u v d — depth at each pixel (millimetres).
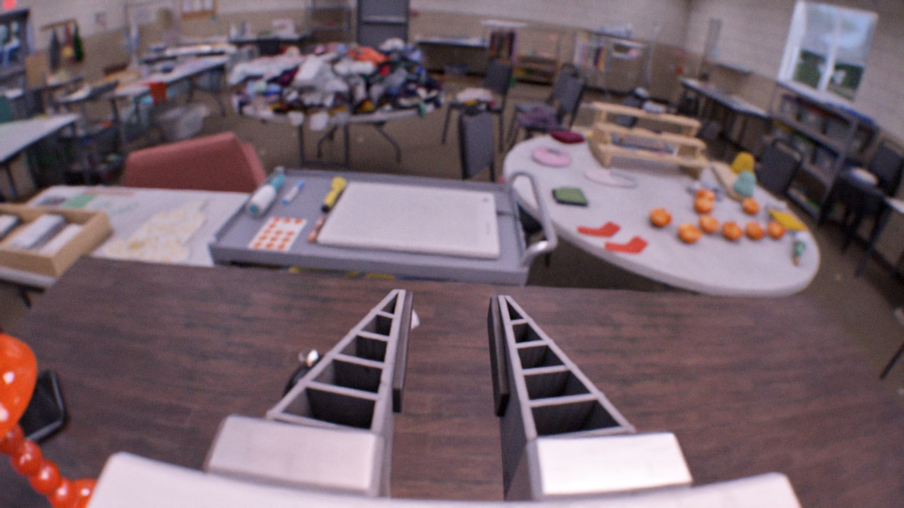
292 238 1016
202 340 656
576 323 784
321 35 7444
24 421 422
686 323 803
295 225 1069
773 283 1229
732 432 576
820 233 3453
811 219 3731
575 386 84
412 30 7411
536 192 1151
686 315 825
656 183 1867
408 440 551
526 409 73
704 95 5706
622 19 7117
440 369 666
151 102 4253
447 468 519
